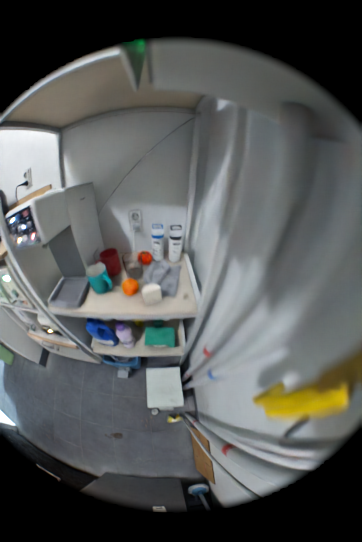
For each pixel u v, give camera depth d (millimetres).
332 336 77
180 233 559
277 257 119
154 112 277
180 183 520
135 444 409
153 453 362
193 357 825
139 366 915
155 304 453
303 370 106
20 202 340
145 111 258
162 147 401
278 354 167
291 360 135
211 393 446
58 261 416
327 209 82
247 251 281
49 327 529
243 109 92
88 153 351
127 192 517
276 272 194
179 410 687
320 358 85
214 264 316
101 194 498
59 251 390
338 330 70
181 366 987
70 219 329
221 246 284
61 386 625
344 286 71
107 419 538
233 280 352
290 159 61
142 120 299
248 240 274
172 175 492
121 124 294
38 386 506
